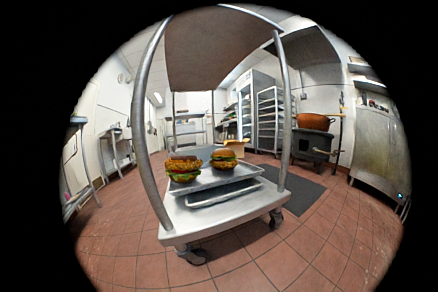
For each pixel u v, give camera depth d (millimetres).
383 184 270
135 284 114
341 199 529
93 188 312
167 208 246
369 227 217
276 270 241
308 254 265
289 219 454
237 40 151
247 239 373
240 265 272
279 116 1530
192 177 304
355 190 606
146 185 131
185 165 271
